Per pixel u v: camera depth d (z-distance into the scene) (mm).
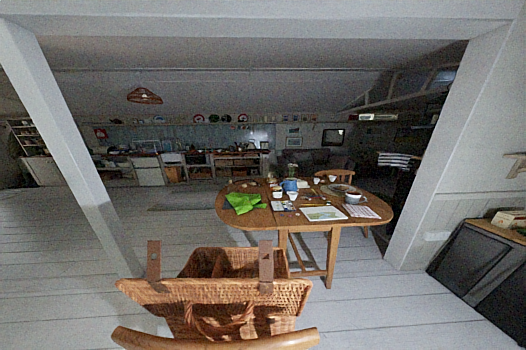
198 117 3329
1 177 3268
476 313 908
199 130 3437
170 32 654
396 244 1188
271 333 508
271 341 305
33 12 545
